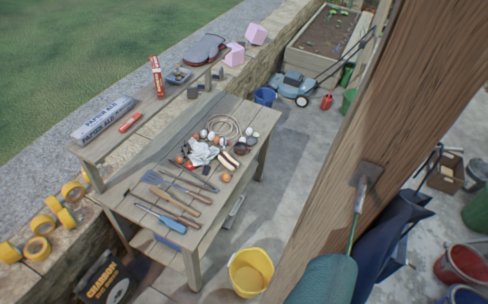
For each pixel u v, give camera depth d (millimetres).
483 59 253
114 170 1677
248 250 1776
